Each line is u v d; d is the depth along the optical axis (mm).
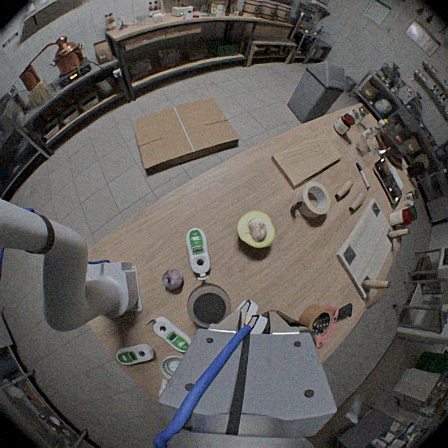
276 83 2005
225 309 382
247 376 83
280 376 80
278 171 574
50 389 592
